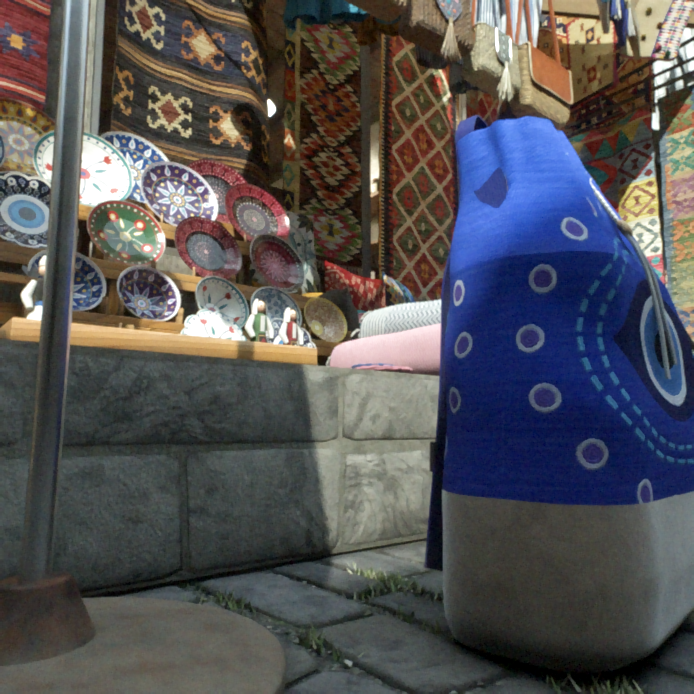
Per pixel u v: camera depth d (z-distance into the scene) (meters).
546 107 2.020
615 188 3.431
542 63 2.025
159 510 0.662
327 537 0.803
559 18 3.889
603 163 3.509
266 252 1.747
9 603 0.378
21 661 0.363
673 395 0.505
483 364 0.465
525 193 0.485
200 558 0.687
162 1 2.238
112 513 0.630
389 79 2.969
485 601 0.440
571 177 0.485
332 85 2.732
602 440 0.417
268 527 0.747
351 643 0.482
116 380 0.647
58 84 0.448
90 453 0.625
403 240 2.912
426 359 1.105
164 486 0.669
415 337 1.142
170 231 1.597
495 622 0.436
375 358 1.234
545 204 0.471
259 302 1.213
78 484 0.612
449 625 0.485
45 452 0.408
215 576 0.702
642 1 2.413
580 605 0.403
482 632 0.444
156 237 1.515
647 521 0.423
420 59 2.240
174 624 0.446
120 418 0.646
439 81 3.222
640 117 3.344
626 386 0.432
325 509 0.807
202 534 0.691
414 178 3.013
